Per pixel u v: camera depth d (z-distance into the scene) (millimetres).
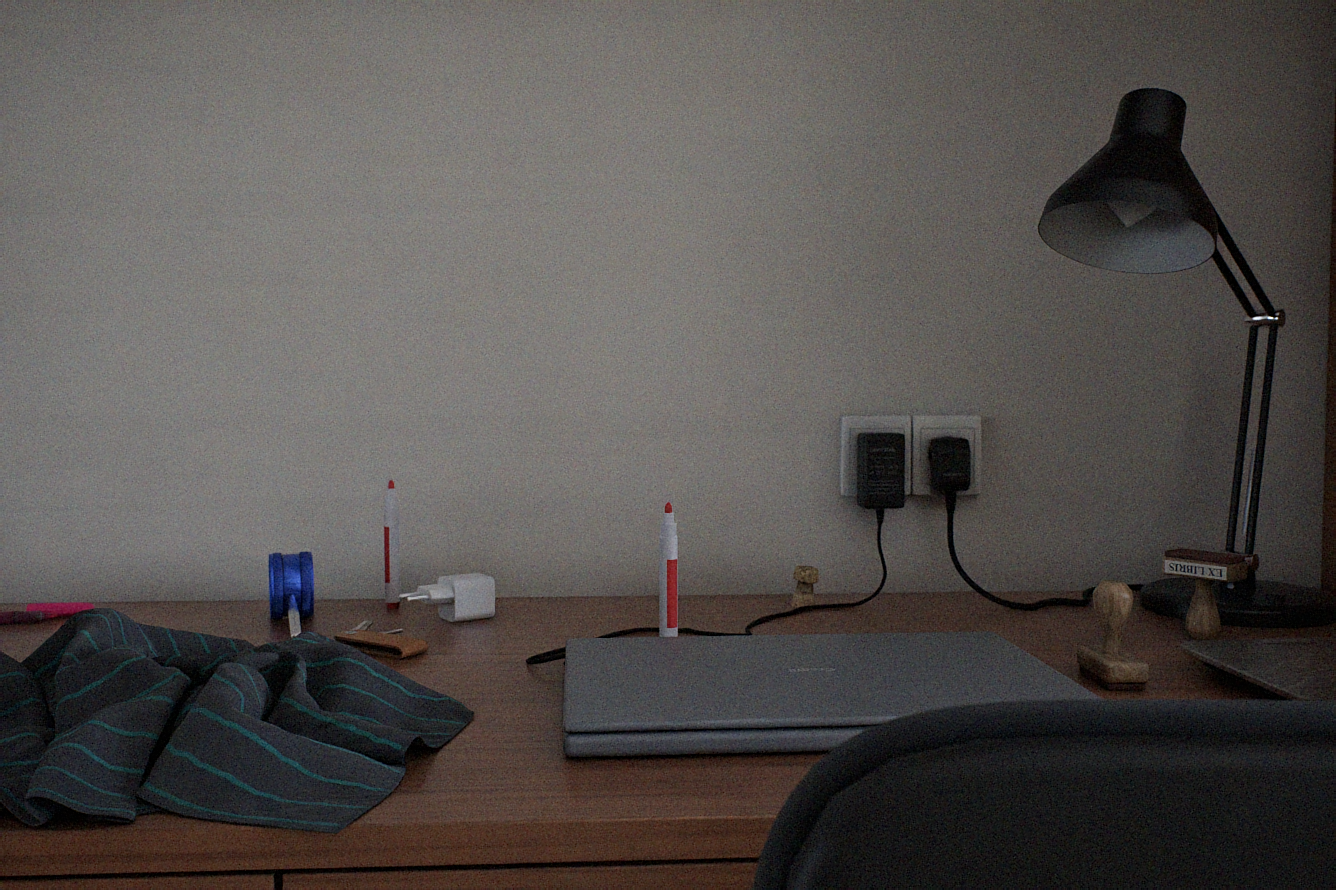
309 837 588
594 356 1190
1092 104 1204
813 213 1194
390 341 1178
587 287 1186
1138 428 1226
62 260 1155
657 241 1187
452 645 982
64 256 1155
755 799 624
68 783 598
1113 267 1027
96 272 1158
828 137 1191
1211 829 385
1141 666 836
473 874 596
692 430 1200
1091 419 1223
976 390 1214
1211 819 385
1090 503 1228
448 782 650
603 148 1179
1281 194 1221
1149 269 1013
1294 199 1222
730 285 1194
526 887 598
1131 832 385
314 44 1157
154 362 1166
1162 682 861
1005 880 385
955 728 407
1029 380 1217
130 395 1166
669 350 1194
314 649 802
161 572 1178
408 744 670
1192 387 1227
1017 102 1200
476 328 1182
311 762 646
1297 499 1240
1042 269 1211
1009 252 1208
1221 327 1225
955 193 1202
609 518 1200
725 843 601
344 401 1178
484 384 1185
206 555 1179
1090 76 1203
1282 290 1227
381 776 646
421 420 1184
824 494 1211
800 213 1194
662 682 772
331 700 755
